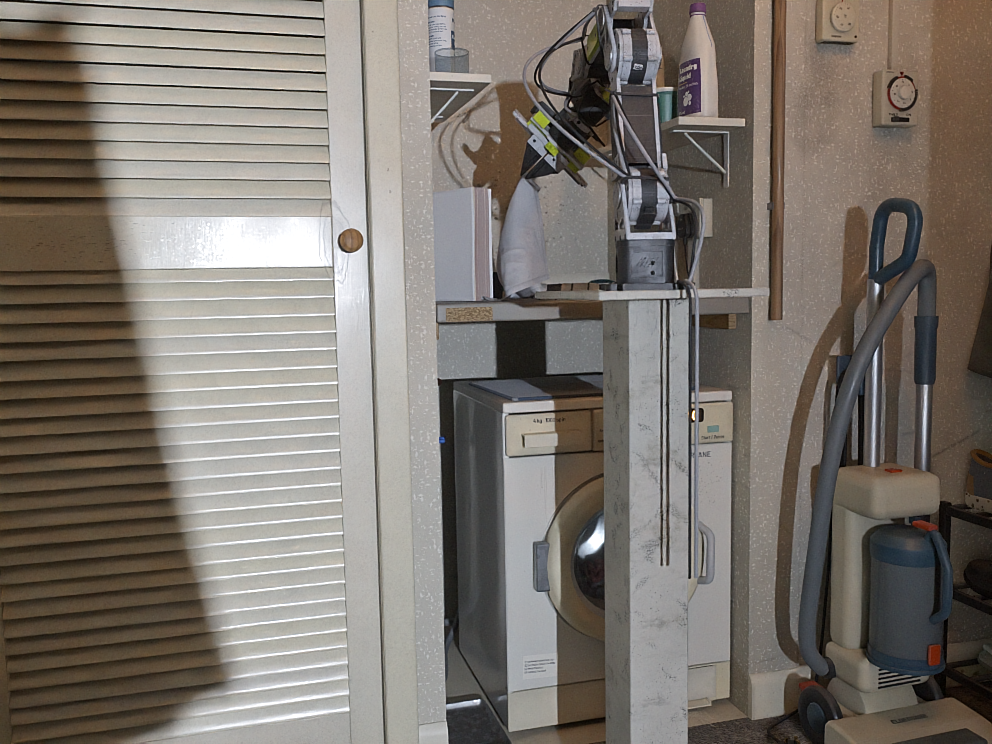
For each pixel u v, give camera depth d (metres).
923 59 1.875
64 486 1.498
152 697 1.574
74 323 1.496
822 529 1.694
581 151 1.747
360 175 1.579
